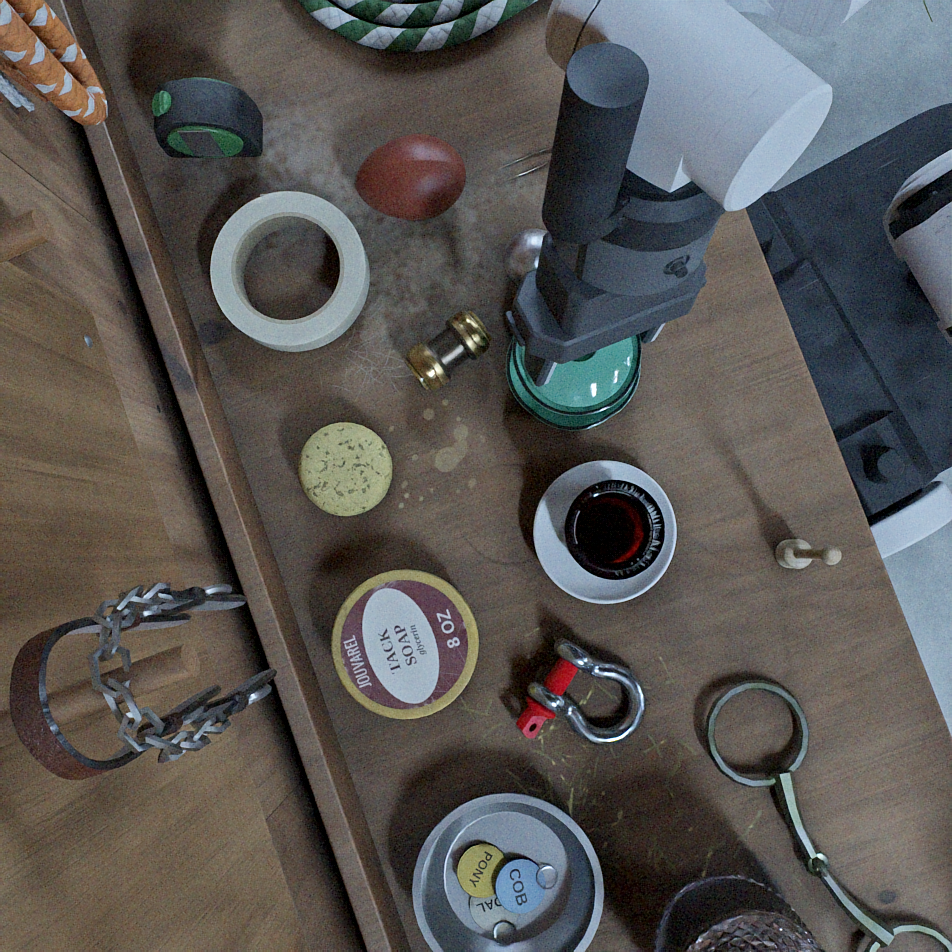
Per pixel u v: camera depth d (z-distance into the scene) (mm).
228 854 497
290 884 636
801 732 753
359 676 735
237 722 649
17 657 321
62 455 473
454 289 789
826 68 1686
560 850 756
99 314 670
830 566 767
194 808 476
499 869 753
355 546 779
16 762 342
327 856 738
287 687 714
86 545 463
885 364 1484
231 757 551
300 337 765
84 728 398
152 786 440
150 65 807
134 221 738
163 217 799
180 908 424
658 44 450
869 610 764
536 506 776
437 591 737
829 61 1687
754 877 754
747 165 444
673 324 782
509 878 747
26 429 444
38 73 470
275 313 792
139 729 381
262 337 765
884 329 1487
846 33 1689
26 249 316
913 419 1478
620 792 761
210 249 796
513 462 779
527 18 800
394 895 761
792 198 1503
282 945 525
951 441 1474
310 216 770
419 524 778
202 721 360
